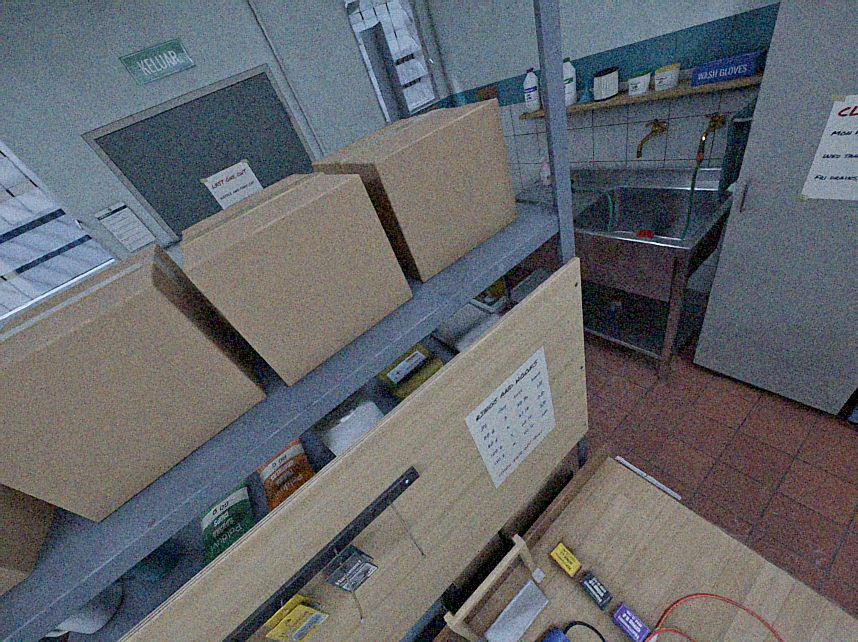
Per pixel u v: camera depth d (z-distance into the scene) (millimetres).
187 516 357
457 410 539
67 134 1561
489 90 2276
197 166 1882
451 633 725
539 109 2006
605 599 692
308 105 2081
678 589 694
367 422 575
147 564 648
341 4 1990
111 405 337
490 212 539
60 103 1516
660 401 1793
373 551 546
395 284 474
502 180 528
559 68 426
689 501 1430
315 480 422
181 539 737
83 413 326
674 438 1634
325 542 470
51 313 381
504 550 1105
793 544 1226
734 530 1311
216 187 1966
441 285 501
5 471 306
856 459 1342
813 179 1051
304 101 2061
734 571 685
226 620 417
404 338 444
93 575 323
